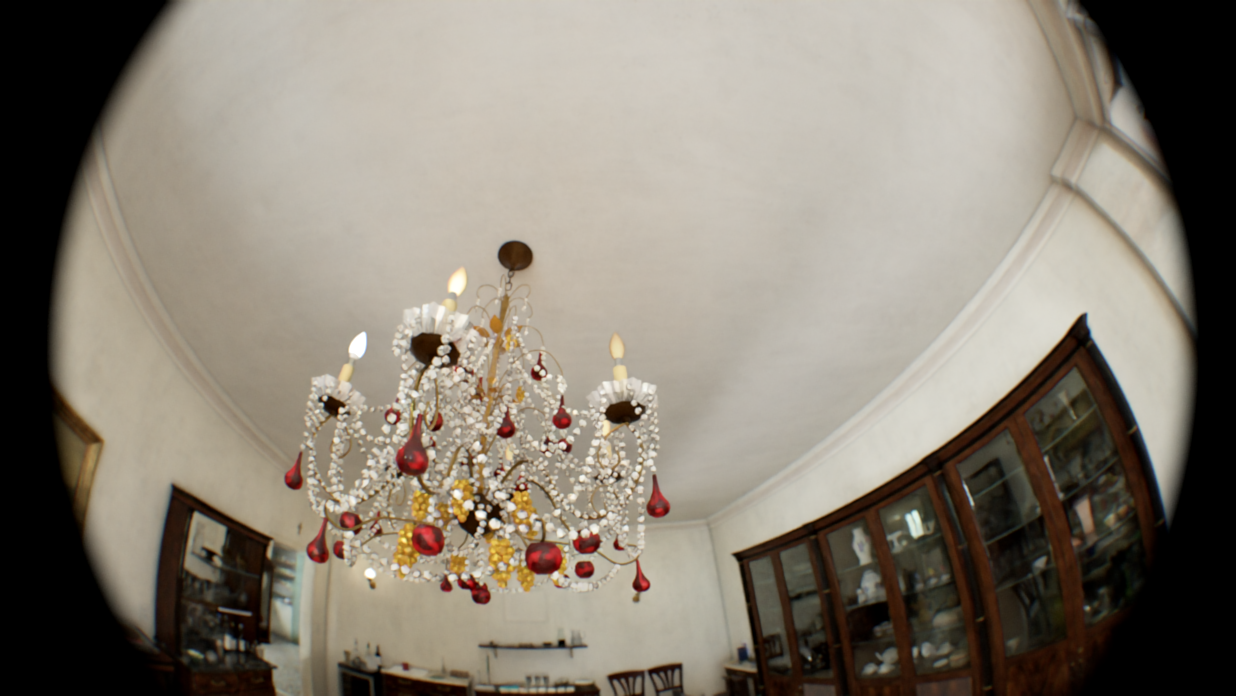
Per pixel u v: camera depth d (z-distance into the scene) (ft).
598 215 3.496
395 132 2.408
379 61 1.826
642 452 1.788
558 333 4.801
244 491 5.355
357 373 4.969
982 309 4.903
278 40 1.165
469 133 2.610
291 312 3.716
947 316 5.446
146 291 2.036
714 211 3.563
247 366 4.380
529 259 3.756
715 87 2.502
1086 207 1.882
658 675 10.159
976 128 2.339
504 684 8.790
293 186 2.424
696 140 2.923
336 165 2.451
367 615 8.746
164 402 2.736
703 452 8.682
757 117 2.727
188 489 3.115
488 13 1.775
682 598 13.023
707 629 12.139
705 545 15.018
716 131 2.851
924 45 1.742
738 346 5.432
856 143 2.860
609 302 4.463
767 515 11.817
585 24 1.994
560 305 4.412
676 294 4.467
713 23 2.013
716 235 3.811
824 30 1.930
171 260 2.159
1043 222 3.047
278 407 5.555
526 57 2.159
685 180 3.259
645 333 4.982
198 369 3.889
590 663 10.275
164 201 1.493
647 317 4.740
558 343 4.957
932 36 1.615
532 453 7.726
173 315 2.862
